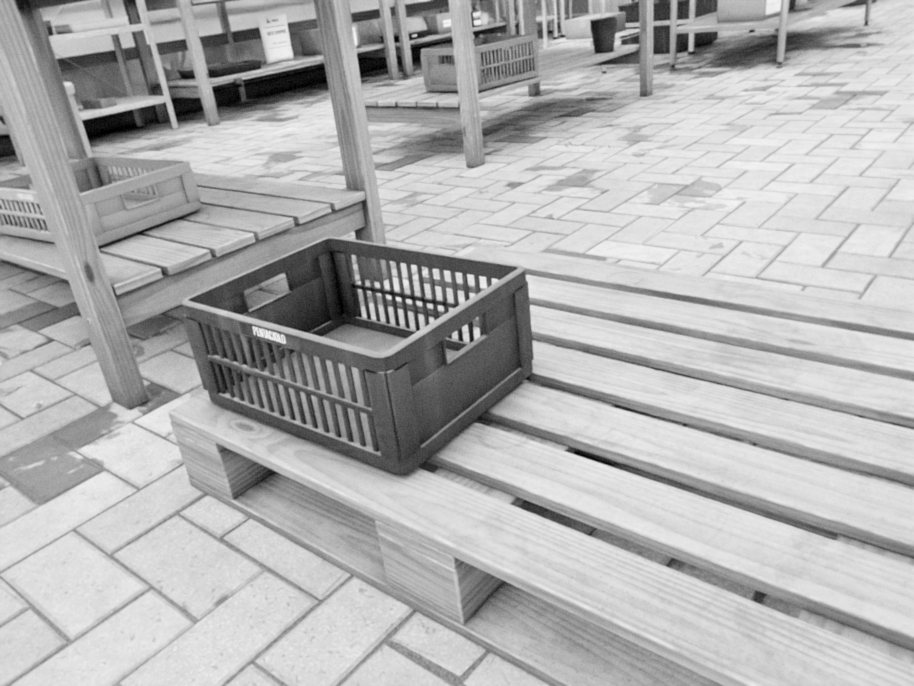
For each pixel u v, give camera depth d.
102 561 1.051
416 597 0.886
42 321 1.932
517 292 1.021
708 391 1.009
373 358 0.838
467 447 0.954
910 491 0.788
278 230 1.630
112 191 1.600
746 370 1.047
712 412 0.963
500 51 3.289
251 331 0.970
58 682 0.865
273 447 1.005
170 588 0.986
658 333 1.179
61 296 2.096
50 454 1.329
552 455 0.918
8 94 1.203
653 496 0.828
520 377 1.070
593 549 0.764
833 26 5.751
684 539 0.762
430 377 0.906
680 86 4.086
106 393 1.522
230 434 1.048
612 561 0.746
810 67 4.159
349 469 0.939
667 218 2.122
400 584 0.898
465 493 0.870
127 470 1.253
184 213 1.755
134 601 0.975
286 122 4.510
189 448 1.132
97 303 1.349
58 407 1.491
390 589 0.918
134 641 0.910
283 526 1.046
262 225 1.626
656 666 0.773
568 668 0.783
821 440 0.884
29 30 2.522
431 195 2.628
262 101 5.570
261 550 1.034
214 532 1.082
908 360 1.023
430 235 2.218
